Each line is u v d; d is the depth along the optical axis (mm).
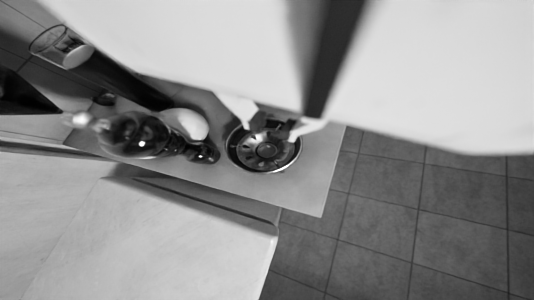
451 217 797
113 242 267
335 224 902
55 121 294
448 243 767
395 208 863
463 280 715
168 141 118
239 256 215
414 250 787
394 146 969
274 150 203
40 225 326
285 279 869
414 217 831
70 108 307
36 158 292
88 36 57
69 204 360
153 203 275
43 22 249
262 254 209
